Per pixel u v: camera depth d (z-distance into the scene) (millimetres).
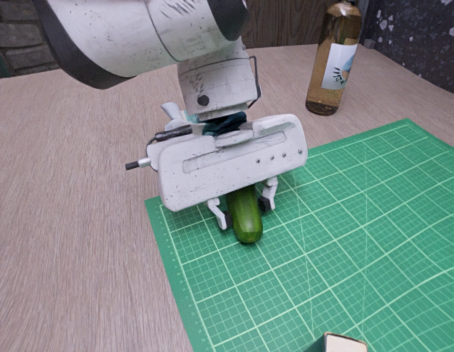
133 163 305
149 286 318
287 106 626
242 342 271
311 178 450
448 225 376
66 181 444
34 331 275
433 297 302
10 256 338
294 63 812
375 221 384
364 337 270
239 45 303
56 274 323
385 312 288
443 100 669
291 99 650
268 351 263
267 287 316
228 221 346
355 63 827
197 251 350
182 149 307
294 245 357
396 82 740
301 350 263
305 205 407
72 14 207
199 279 323
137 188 434
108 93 667
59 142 521
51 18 209
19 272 322
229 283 319
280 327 282
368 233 370
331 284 317
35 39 1771
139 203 412
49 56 1873
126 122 573
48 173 457
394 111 619
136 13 202
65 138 531
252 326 283
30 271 324
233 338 274
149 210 398
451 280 318
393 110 622
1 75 1840
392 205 406
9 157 487
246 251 351
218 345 269
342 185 438
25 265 329
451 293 307
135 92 671
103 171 463
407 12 783
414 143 524
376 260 338
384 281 316
